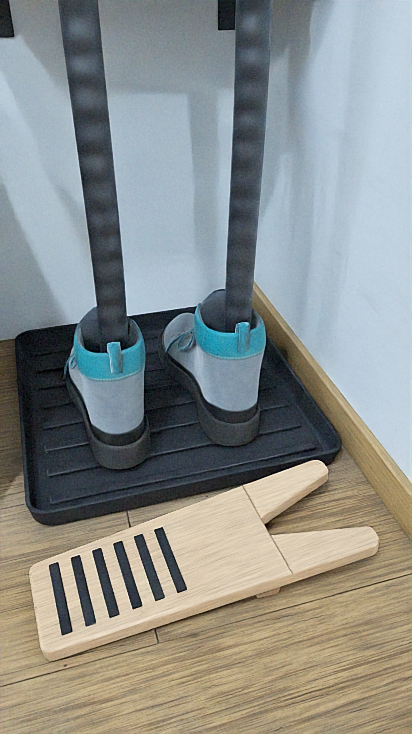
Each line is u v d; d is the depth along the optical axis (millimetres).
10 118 815
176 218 961
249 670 544
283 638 569
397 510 675
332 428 769
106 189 552
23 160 848
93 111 511
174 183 929
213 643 565
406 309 616
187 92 861
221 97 879
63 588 587
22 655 554
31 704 519
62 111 828
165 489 686
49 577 600
